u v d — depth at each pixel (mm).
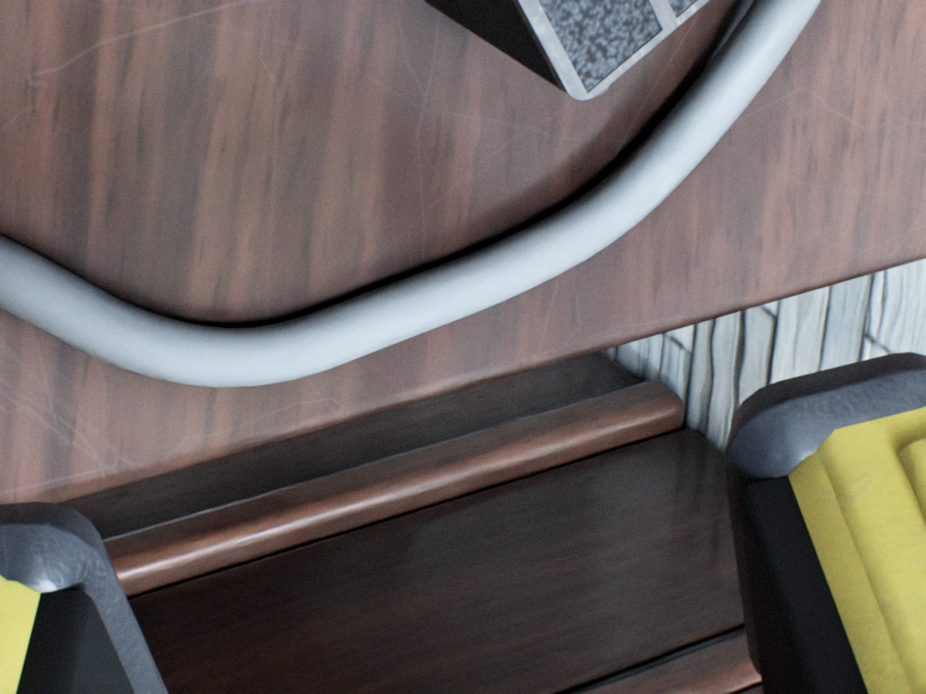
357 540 760
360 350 258
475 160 264
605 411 819
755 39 269
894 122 300
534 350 283
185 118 239
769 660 118
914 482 109
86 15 227
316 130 249
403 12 248
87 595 117
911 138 303
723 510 785
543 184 271
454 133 260
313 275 258
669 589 742
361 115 252
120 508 768
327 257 258
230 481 786
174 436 258
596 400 826
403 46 250
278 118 246
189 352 246
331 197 255
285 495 762
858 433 113
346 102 250
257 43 240
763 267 299
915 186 309
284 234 253
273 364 252
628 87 271
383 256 263
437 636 715
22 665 114
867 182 303
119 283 244
